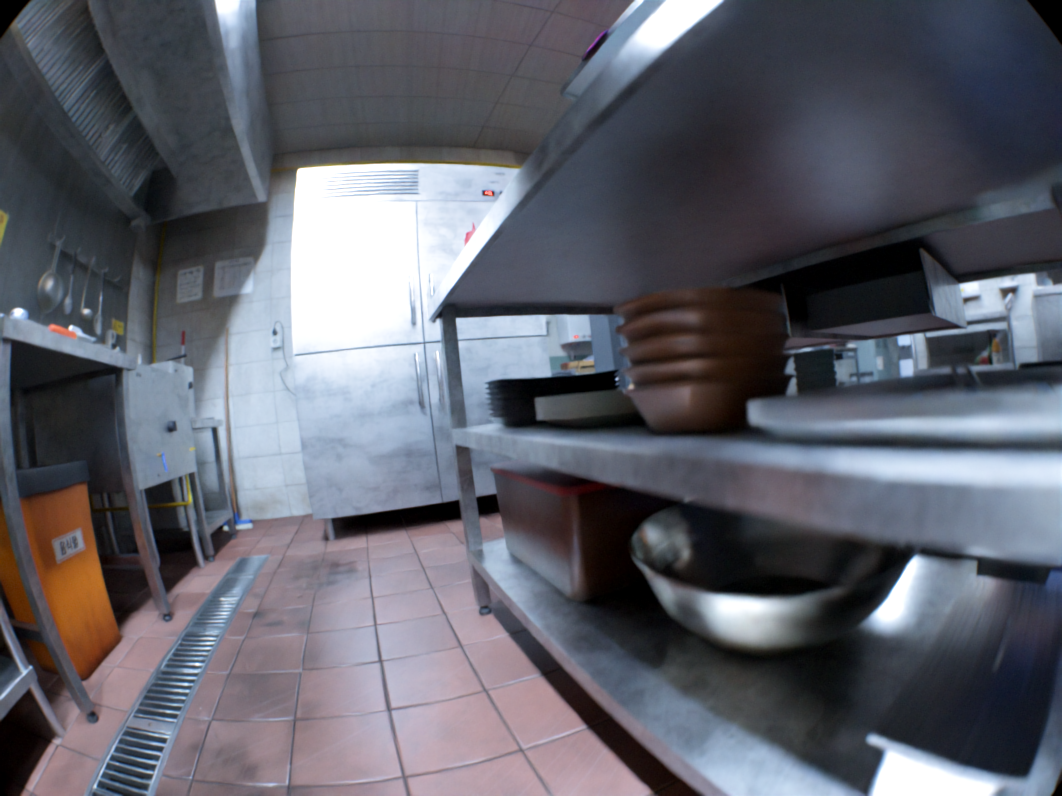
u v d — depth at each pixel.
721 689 0.402
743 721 0.333
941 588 0.402
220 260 2.216
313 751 0.503
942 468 0.132
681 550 0.713
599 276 0.937
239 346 2.294
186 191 1.753
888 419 0.184
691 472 0.300
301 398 1.759
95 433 0.854
